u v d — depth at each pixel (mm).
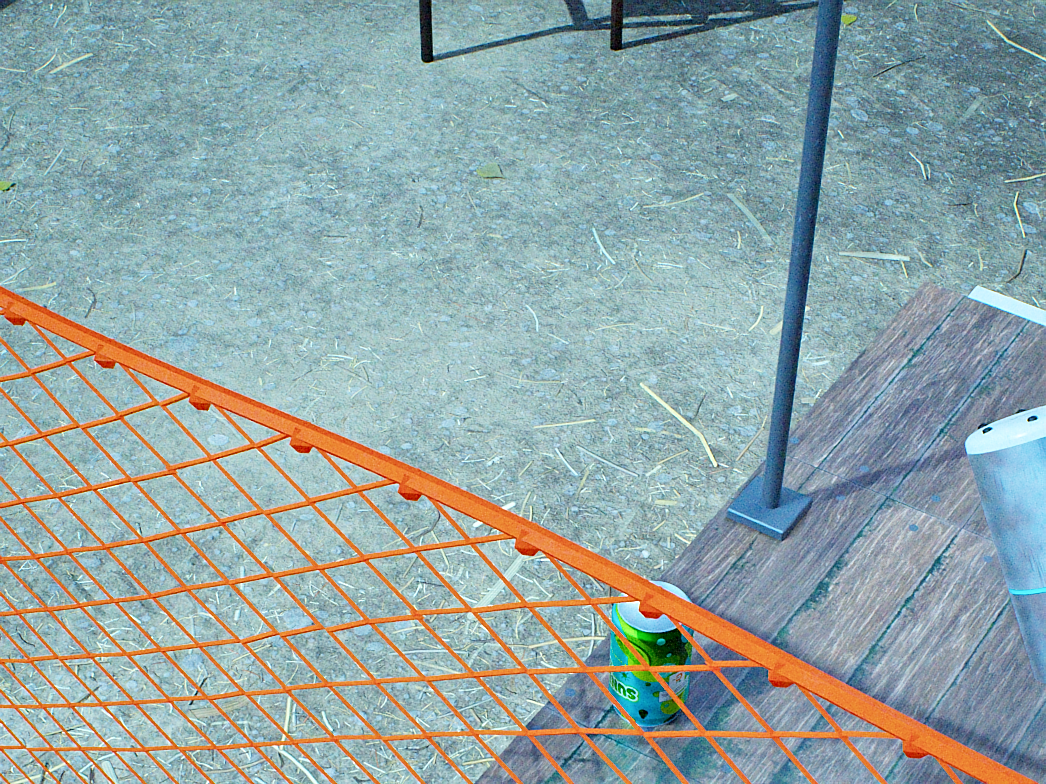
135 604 2674
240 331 3137
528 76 3752
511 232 3344
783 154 3539
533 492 2843
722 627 861
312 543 2765
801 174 1468
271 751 2480
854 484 1765
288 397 3009
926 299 1978
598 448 2916
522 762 1524
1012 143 3581
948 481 1768
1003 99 3705
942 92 3720
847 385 1872
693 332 3130
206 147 3563
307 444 953
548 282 3233
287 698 2547
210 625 2646
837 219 3379
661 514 2808
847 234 3344
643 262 3277
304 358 3082
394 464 926
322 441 944
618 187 3451
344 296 3206
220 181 3474
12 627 2644
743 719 1556
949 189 3457
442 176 3479
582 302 3191
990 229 3362
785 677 853
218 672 2581
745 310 3176
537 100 3676
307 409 2987
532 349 3097
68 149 3567
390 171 3493
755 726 1550
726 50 3835
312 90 3716
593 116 3637
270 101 3687
